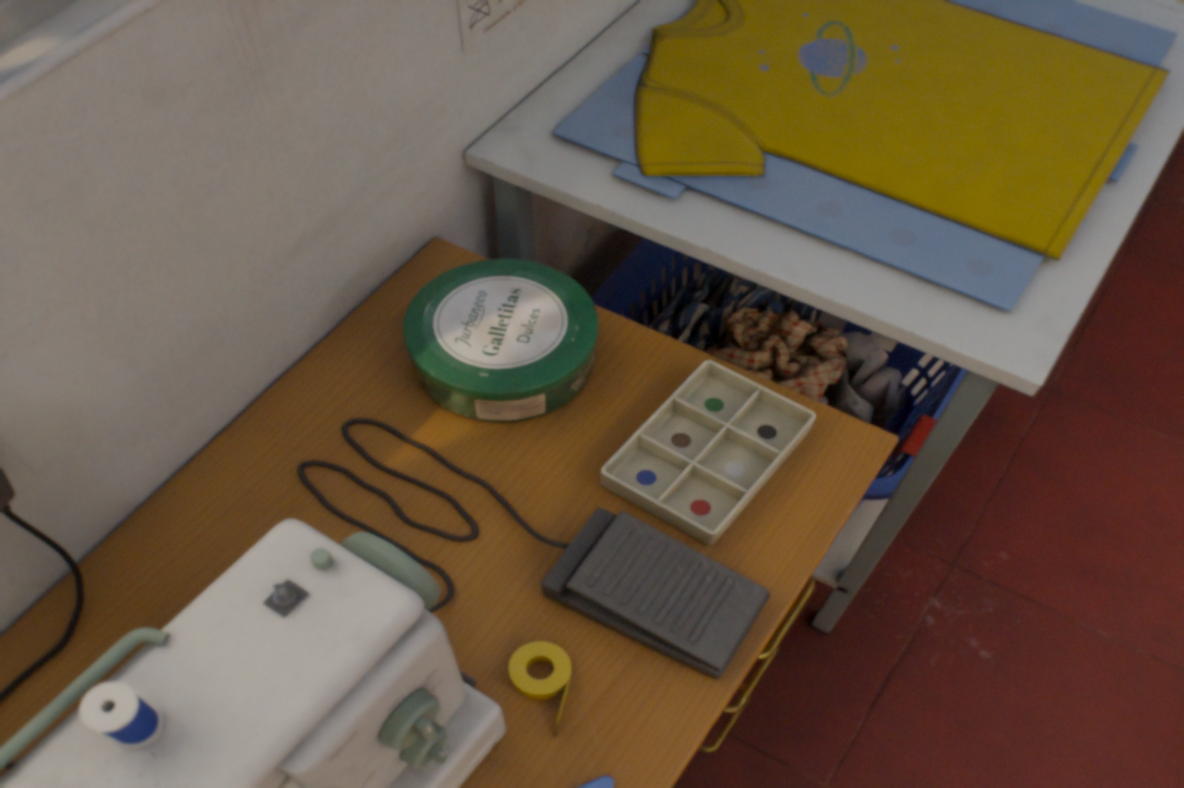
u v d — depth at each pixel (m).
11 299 0.707
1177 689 1.599
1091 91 1.146
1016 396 1.923
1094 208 1.060
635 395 1.021
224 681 0.571
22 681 0.846
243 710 0.562
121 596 0.894
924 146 1.091
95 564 0.911
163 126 0.742
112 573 0.906
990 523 1.769
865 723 1.569
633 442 0.964
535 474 0.969
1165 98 1.163
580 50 1.209
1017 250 1.011
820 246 1.025
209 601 0.599
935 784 1.515
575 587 0.848
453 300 1.006
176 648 0.582
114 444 0.879
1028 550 1.739
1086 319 2.033
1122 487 1.811
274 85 0.816
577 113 1.123
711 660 0.836
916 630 1.656
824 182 1.064
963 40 1.197
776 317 1.553
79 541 0.906
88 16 0.662
